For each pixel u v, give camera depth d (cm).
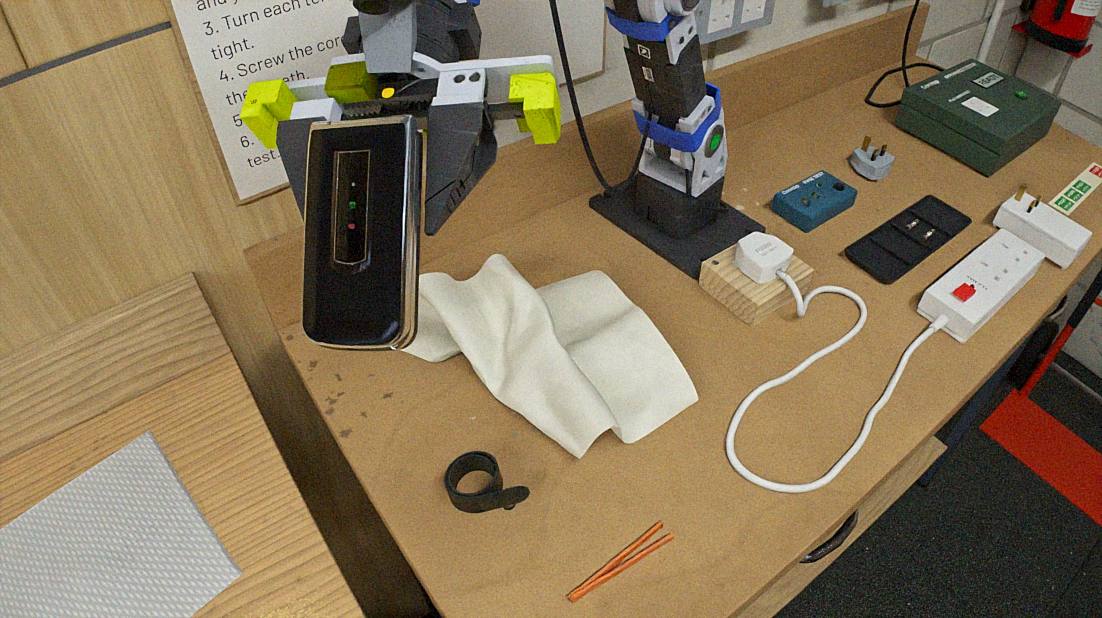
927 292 67.8
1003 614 129.6
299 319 69.7
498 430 60.1
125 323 57.4
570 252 77.4
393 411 61.6
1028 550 139.7
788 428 59.8
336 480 91.7
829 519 53.3
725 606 48.4
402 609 126.4
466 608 48.6
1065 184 88.6
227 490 55.4
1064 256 73.8
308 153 29.8
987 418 166.4
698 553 51.5
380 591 117.1
